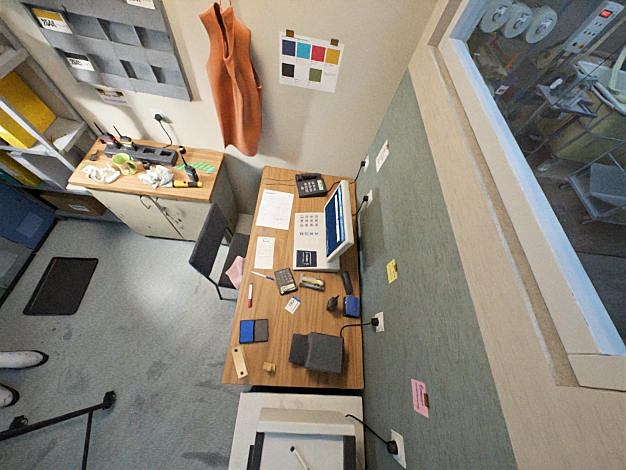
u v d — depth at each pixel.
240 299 1.200
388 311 0.976
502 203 0.553
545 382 0.389
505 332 0.466
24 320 1.616
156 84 1.165
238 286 1.496
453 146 0.685
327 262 1.231
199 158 1.505
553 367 0.387
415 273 0.808
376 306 1.103
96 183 1.307
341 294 1.298
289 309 1.215
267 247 1.357
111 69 1.133
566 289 0.410
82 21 0.968
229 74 1.065
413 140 0.928
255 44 1.015
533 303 0.439
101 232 1.980
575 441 0.343
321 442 0.848
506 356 0.459
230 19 0.893
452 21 0.830
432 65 0.850
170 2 0.905
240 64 1.009
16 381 1.466
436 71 0.819
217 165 1.502
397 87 1.145
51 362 1.535
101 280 1.809
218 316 1.823
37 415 1.411
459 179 0.645
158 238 2.035
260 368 1.074
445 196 0.696
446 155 0.713
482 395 0.501
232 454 0.939
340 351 1.032
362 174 1.575
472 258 0.569
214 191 1.495
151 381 1.573
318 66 1.079
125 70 1.118
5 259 1.586
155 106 1.303
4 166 1.384
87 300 1.732
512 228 0.520
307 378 1.085
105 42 1.013
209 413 1.544
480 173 0.592
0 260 1.558
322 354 1.014
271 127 1.386
